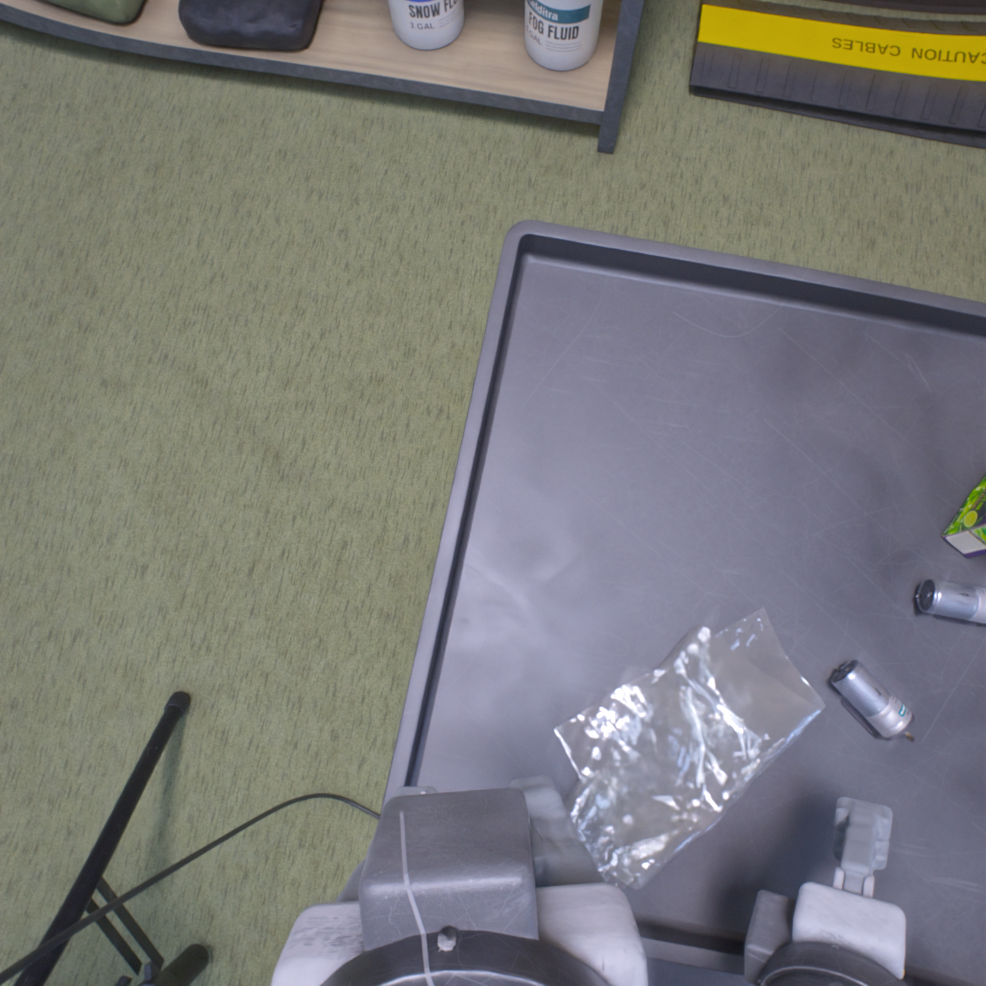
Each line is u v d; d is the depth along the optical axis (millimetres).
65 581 1402
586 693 524
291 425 1460
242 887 1296
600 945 138
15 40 1635
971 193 1553
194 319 1505
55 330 1502
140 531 1421
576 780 512
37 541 1418
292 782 1331
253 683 1365
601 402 566
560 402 566
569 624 533
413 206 1551
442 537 515
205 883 1297
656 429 561
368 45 1490
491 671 527
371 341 1494
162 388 1476
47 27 1530
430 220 1545
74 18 1506
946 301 548
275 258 1530
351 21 1502
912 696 522
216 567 1406
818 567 540
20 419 1466
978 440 558
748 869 501
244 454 1449
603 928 142
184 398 1472
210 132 1590
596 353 573
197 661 1373
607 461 556
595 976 129
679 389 567
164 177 1569
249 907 1290
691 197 1552
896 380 568
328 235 1539
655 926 490
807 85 1529
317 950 141
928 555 541
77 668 1371
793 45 1522
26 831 1315
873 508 548
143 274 1525
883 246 1529
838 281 551
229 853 1307
